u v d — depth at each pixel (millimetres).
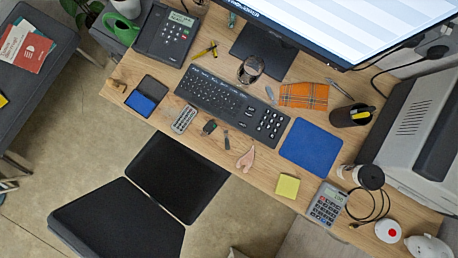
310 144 657
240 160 636
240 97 658
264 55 677
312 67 686
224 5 598
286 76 683
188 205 896
